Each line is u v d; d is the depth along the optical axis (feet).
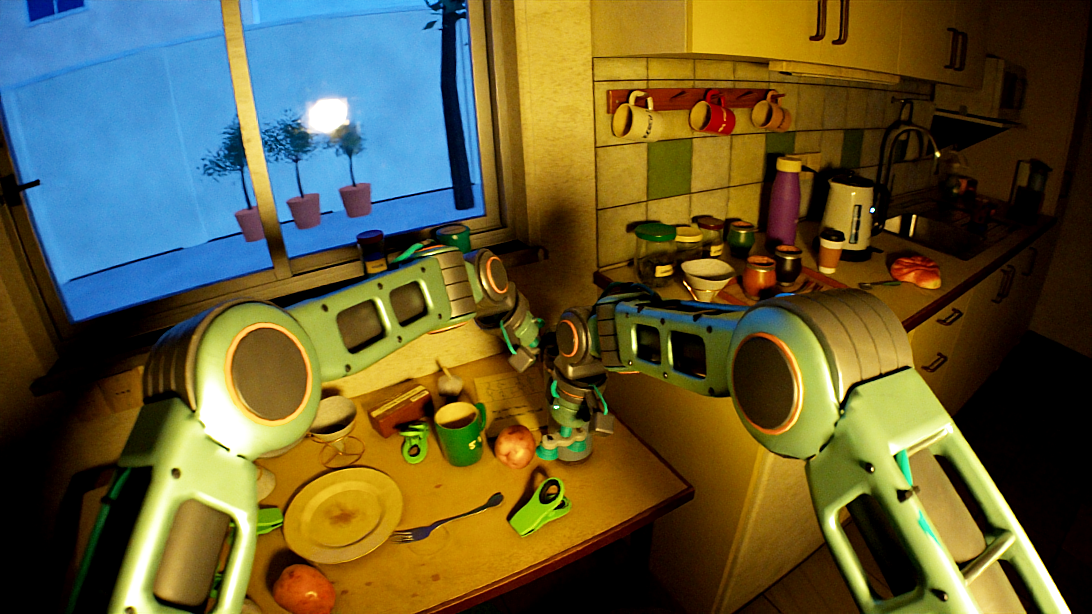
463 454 2.767
